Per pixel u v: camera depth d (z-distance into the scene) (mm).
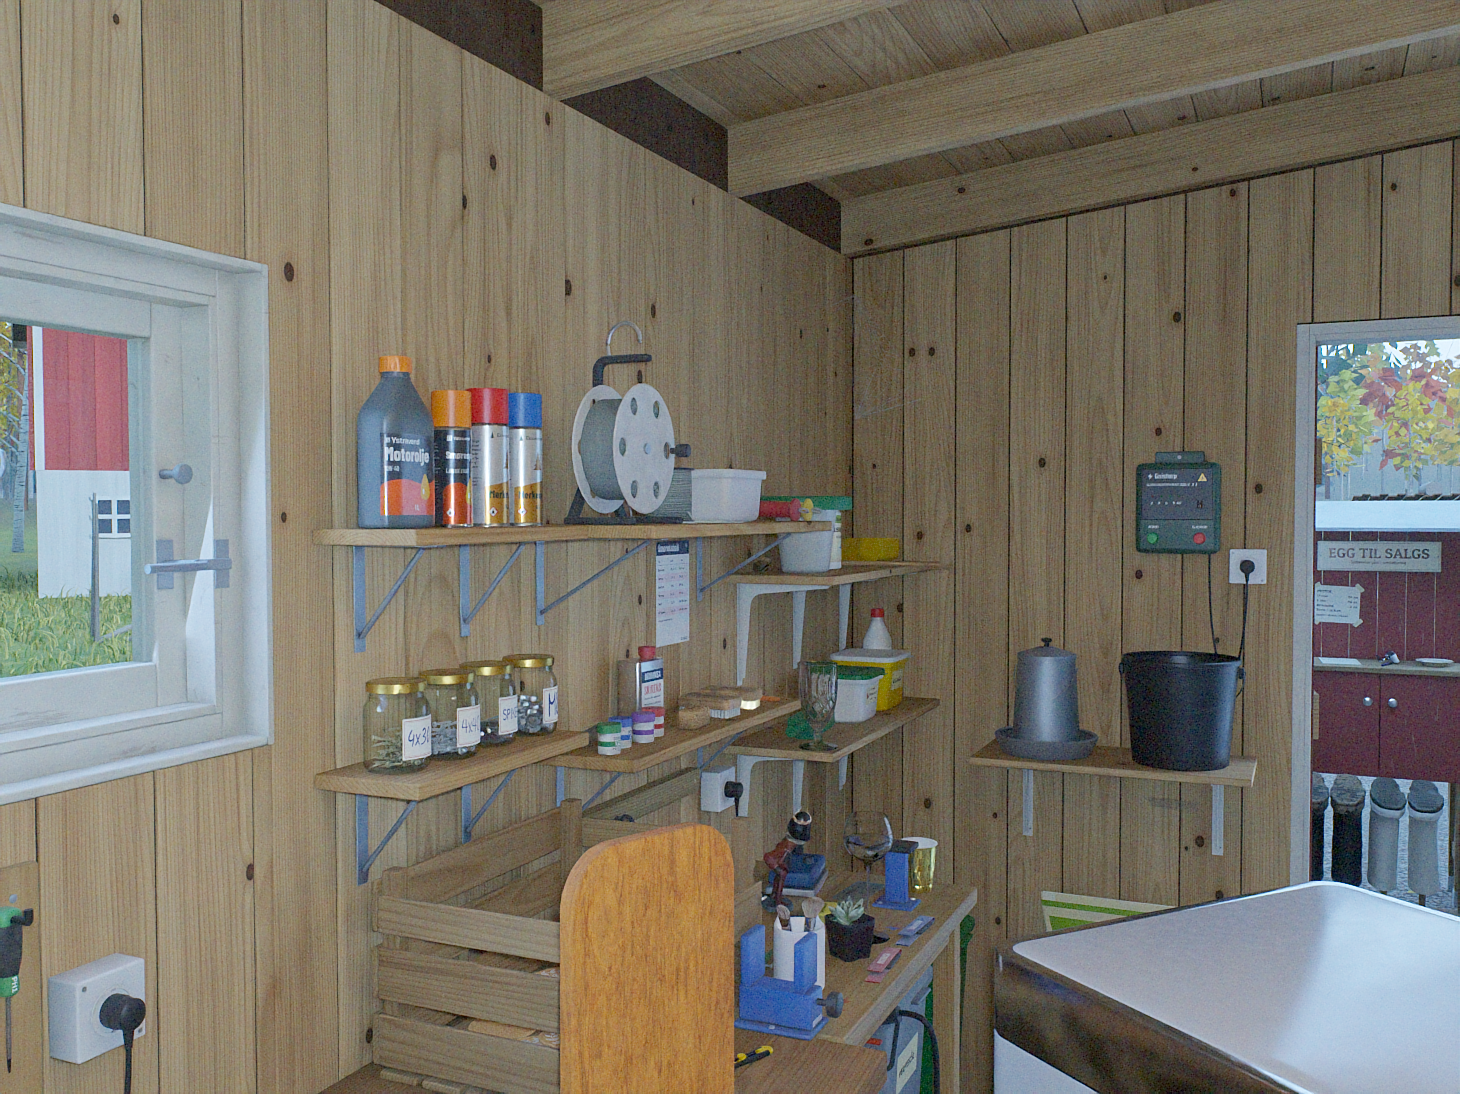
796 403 3241
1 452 1225
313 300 1668
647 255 2505
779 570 3022
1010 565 3467
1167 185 3192
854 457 3641
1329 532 5666
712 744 2806
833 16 1975
